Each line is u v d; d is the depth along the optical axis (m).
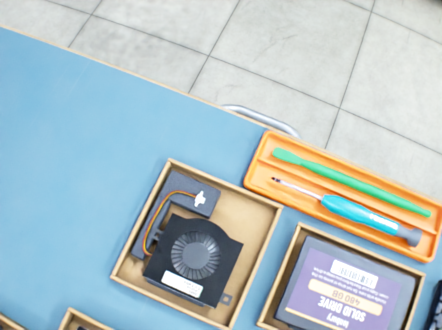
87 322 0.358
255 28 1.440
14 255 0.377
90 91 0.435
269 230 0.384
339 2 1.498
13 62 0.445
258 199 0.393
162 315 0.367
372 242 0.394
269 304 0.362
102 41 1.404
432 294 0.379
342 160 0.409
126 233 0.389
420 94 1.385
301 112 1.341
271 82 1.372
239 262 0.382
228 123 0.428
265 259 0.386
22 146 0.413
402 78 1.402
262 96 1.354
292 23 1.454
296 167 0.413
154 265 0.364
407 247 0.390
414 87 1.393
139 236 0.376
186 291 0.357
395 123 1.344
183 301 0.368
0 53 0.448
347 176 0.401
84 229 0.389
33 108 0.427
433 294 0.379
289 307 0.355
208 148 0.419
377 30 1.465
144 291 0.361
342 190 0.407
